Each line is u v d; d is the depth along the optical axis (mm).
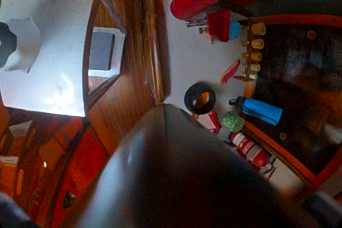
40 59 171
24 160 263
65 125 757
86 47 233
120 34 778
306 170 166
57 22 150
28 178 243
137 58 1050
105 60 760
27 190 196
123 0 720
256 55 282
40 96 212
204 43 314
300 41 187
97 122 1214
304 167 177
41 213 191
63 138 689
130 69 1080
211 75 375
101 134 1301
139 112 1331
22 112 534
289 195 217
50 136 550
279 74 461
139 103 1280
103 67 779
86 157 882
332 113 119
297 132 270
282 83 457
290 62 268
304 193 143
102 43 691
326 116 144
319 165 151
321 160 159
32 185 249
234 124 424
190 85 369
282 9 281
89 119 1162
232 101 443
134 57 1036
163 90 319
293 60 256
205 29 272
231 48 347
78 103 274
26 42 103
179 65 327
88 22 192
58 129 660
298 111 382
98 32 638
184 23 269
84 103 287
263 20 250
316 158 181
